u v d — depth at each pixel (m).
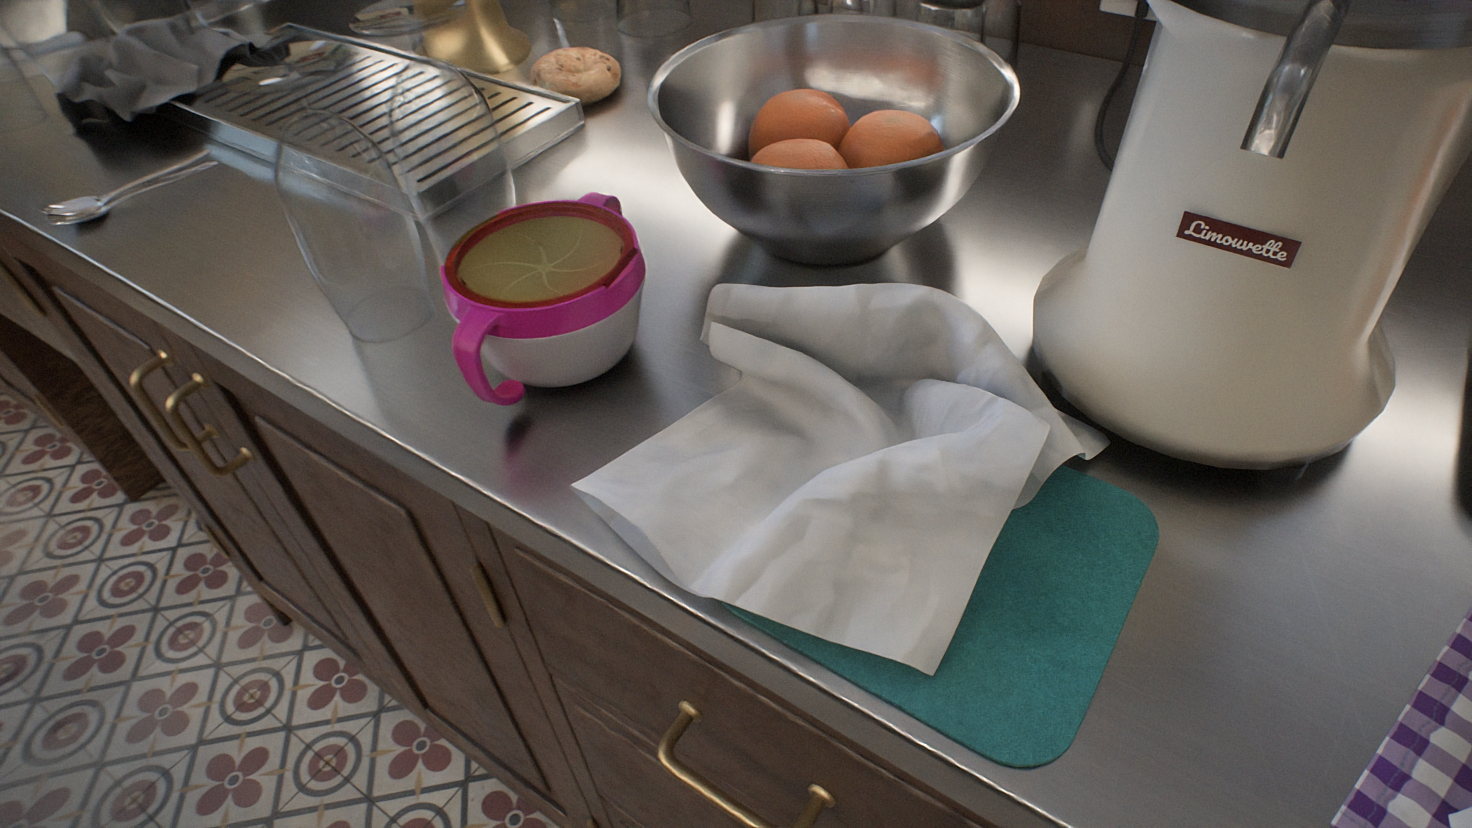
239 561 1.314
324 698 1.380
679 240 0.646
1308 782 0.343
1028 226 0.637
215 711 1.371
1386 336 0.532
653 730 0.630
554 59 0.832
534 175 0.726
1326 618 0.395
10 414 1.910
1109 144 0.718
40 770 1.317
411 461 0.511
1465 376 0.504
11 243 0.872
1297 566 0.416
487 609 0.685
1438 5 0.289
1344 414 0.433
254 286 0.628
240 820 1.245
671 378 0.535
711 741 0.563
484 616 0.703
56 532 1.655
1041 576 0.416
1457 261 0.584
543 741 0.860
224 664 1.432
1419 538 0.424
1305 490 0.449
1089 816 0.339
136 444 1.665
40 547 1.631
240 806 1.259
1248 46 0.333
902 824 0.468
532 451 0.496
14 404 1.934
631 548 0.443
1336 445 0.441
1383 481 0.451
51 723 1.370
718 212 0.568
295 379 0.552
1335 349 0.421
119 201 0.718
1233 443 0.433
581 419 0.513
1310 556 0.420
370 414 0.524
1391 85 0.325
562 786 0.943
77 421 1.559
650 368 0.543
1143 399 0.448
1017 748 0.357
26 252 0.861
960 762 0.358
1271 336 0.412
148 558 1.599
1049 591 0.410
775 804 0.567
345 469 0.705
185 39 0.856
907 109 0.671
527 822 1.228
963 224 0.643
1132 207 0.429
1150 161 0.409
